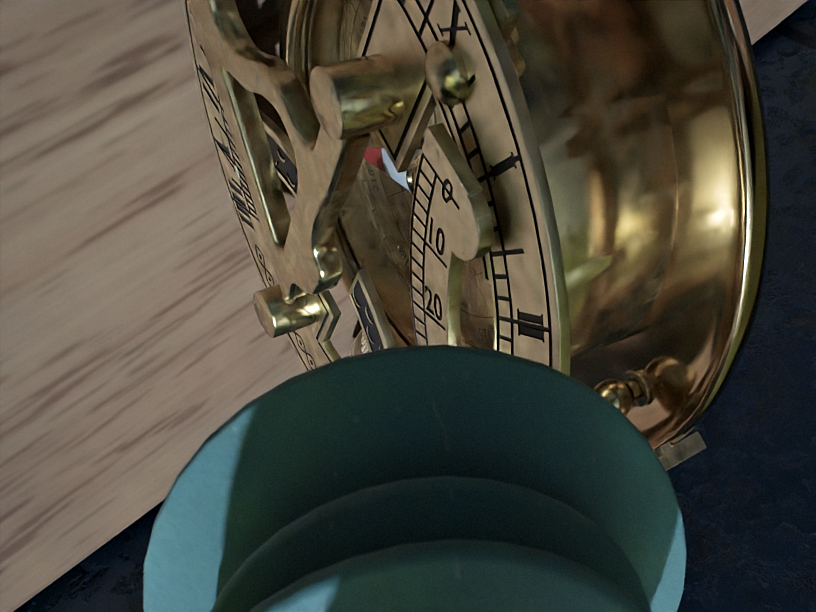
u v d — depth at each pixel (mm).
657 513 58
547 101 86
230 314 147
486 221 76
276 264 111
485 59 71
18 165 115
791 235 182
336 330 164
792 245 181
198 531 53
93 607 153
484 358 53
